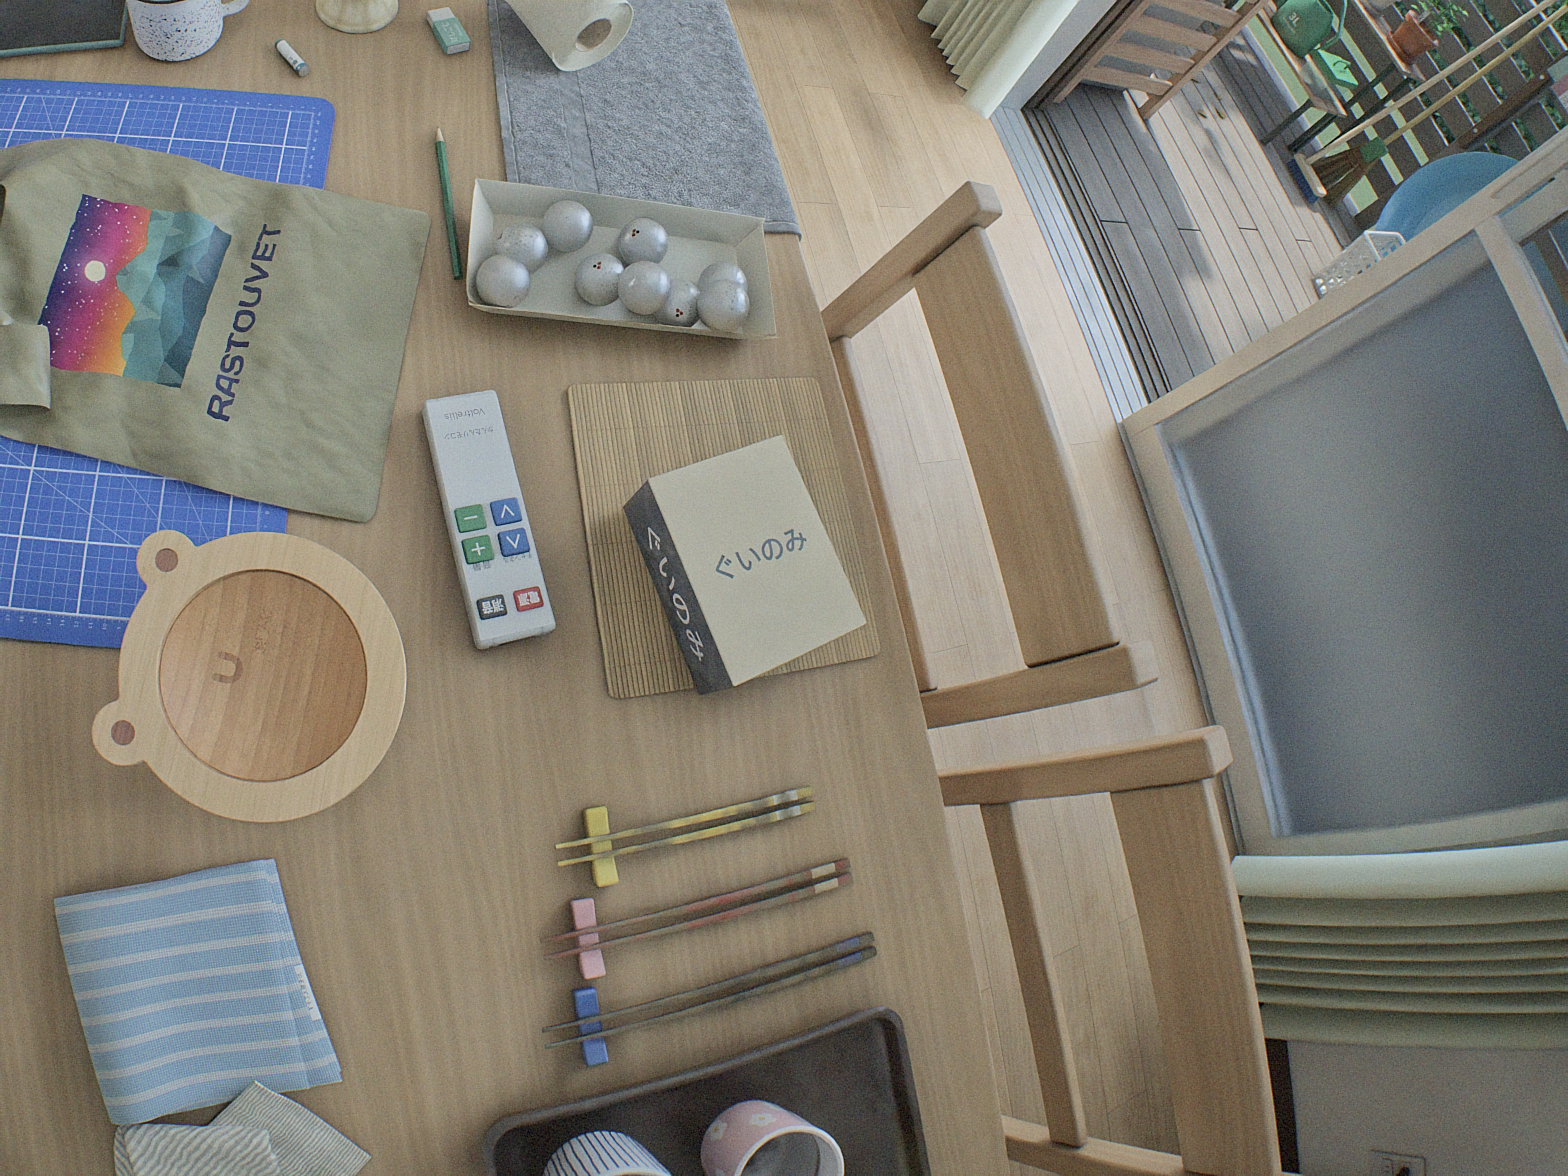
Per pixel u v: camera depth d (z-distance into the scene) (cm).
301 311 63.6
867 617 65.0
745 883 53.8
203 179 65.4
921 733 62.0
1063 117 234.0
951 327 75.0
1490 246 101.1
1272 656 142.8
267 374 60.7
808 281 79.2
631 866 52.6
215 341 61.0
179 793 42.7
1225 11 205.3
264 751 46.8
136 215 63.0
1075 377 186.8
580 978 48.3
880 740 61.0
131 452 55.5
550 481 64.0
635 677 58.5
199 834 46.6
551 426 66.0
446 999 45.8
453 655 56.4
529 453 64.6
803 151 194.9
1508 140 211.9
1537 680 89.7
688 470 59.5
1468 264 106.0
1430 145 242.9
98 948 39.6
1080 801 139.4
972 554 157.9
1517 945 75.1
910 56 224.7
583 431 66.1
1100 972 124.2
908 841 57.7
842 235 186.0
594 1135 41.0
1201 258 224.2
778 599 56.8
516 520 59.5
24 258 57.4
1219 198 242.7
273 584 50.6
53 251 58.5
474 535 58.4
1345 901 110.0
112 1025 37.5
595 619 60.1
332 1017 43.5
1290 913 118.7
